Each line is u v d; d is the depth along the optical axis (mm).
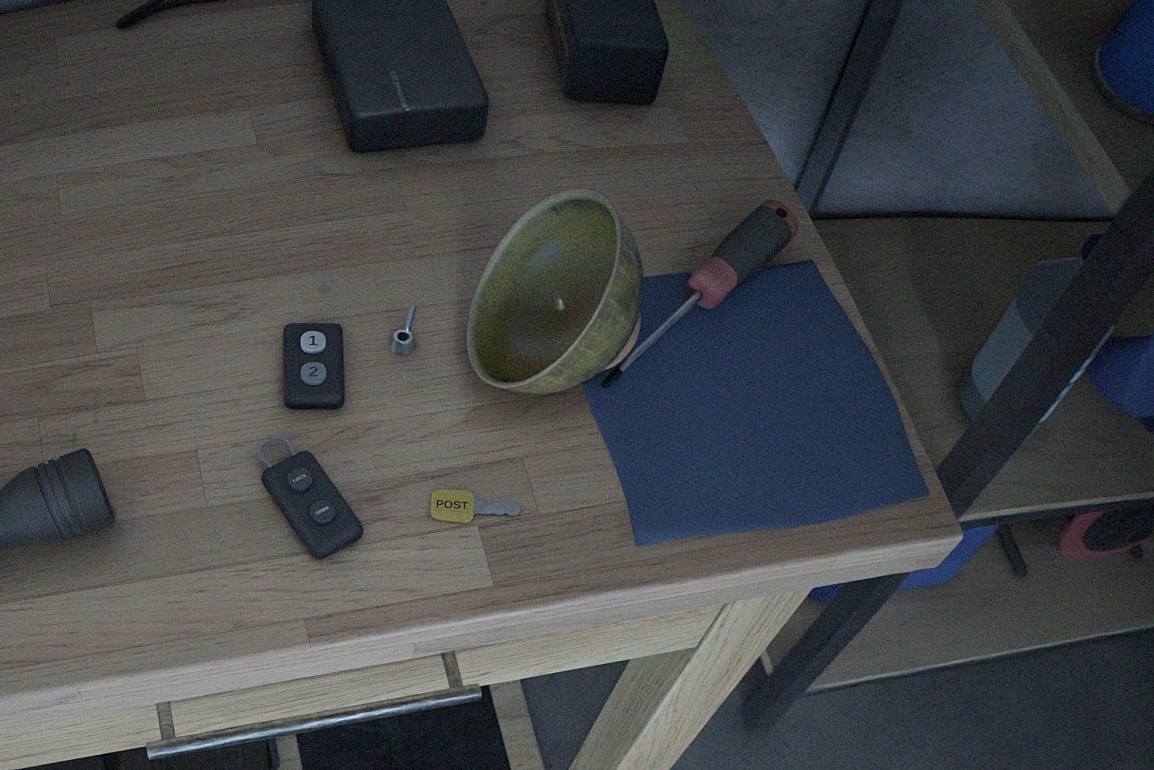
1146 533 1500
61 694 635
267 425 699
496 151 789
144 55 820
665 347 730
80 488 630
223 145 784
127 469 685
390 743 1403
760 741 1618
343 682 799
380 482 687
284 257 747
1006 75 1082
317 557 660
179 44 825
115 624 648
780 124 1132
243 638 647
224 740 749
